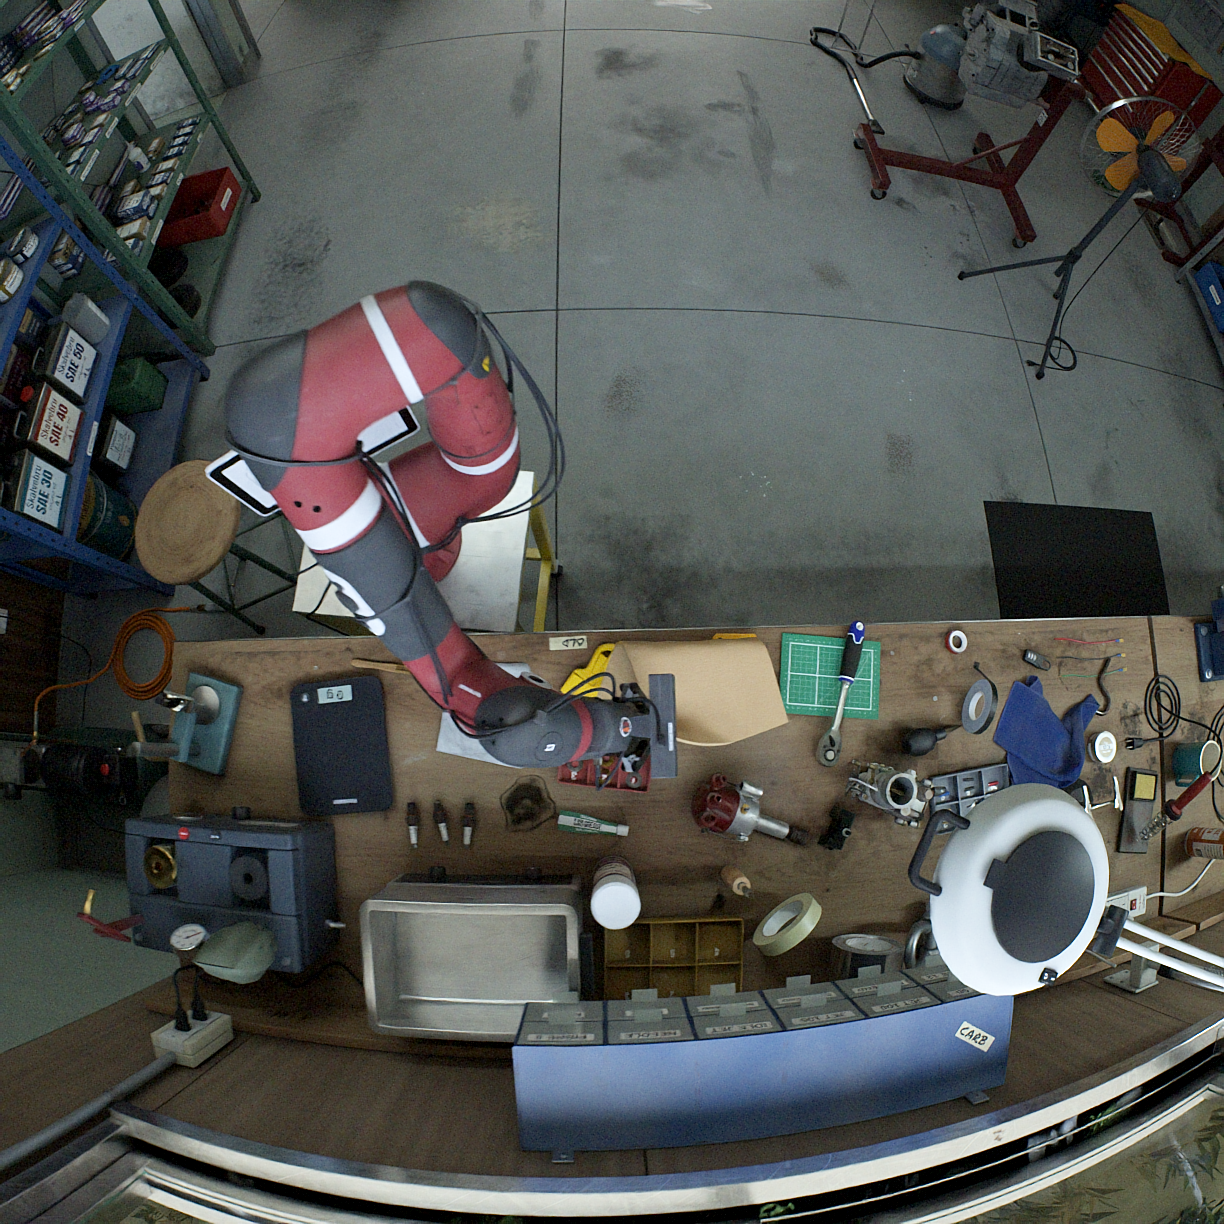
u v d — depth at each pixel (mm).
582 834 1009
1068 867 452
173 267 2002
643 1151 595
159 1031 679
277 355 467
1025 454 2109
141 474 1896
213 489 1388
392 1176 498
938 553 2029
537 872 940
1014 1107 530
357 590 624
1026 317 2227
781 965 977
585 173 2280
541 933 881
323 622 1316
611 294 2169
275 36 2531
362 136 2323
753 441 2079
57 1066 542
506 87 2386
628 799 1021
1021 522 2057
